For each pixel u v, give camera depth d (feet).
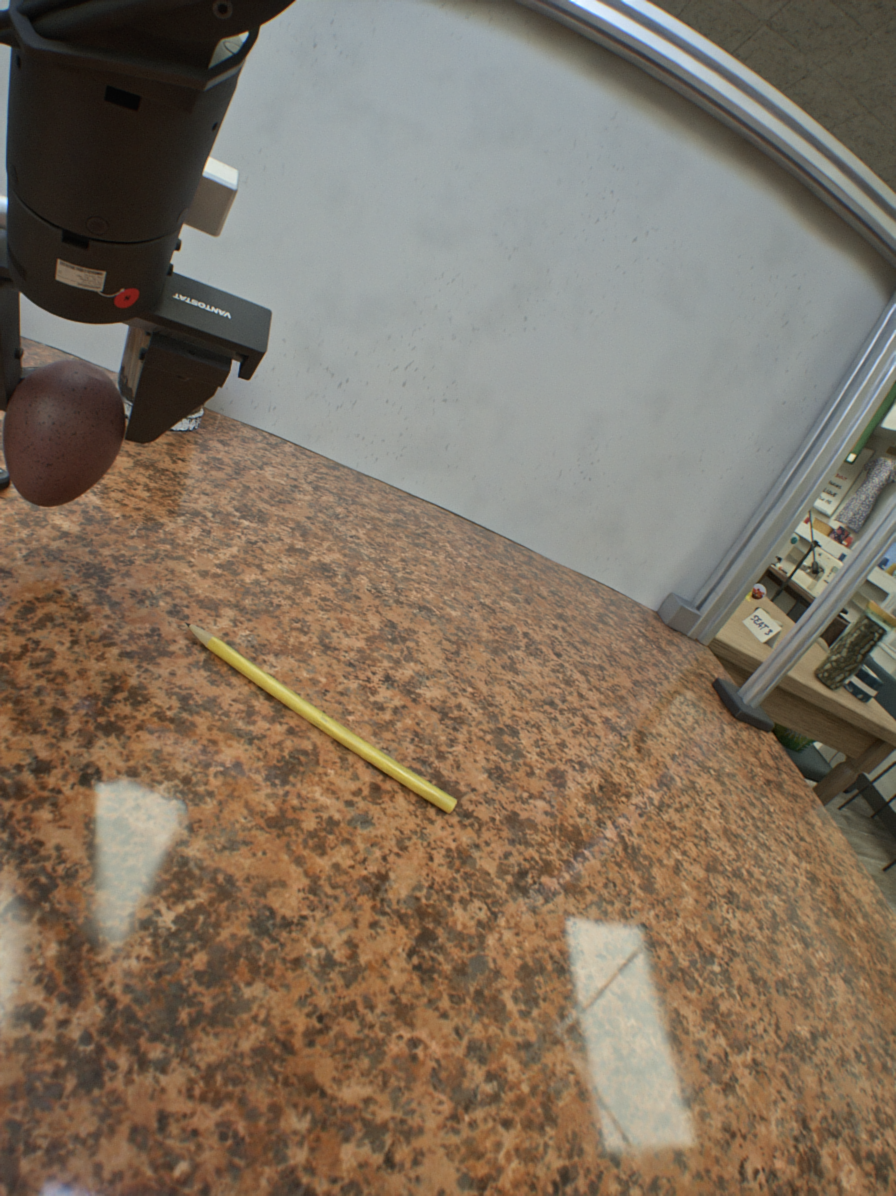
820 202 1.337
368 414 1.843
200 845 0.527
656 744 1.166
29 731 0.533
